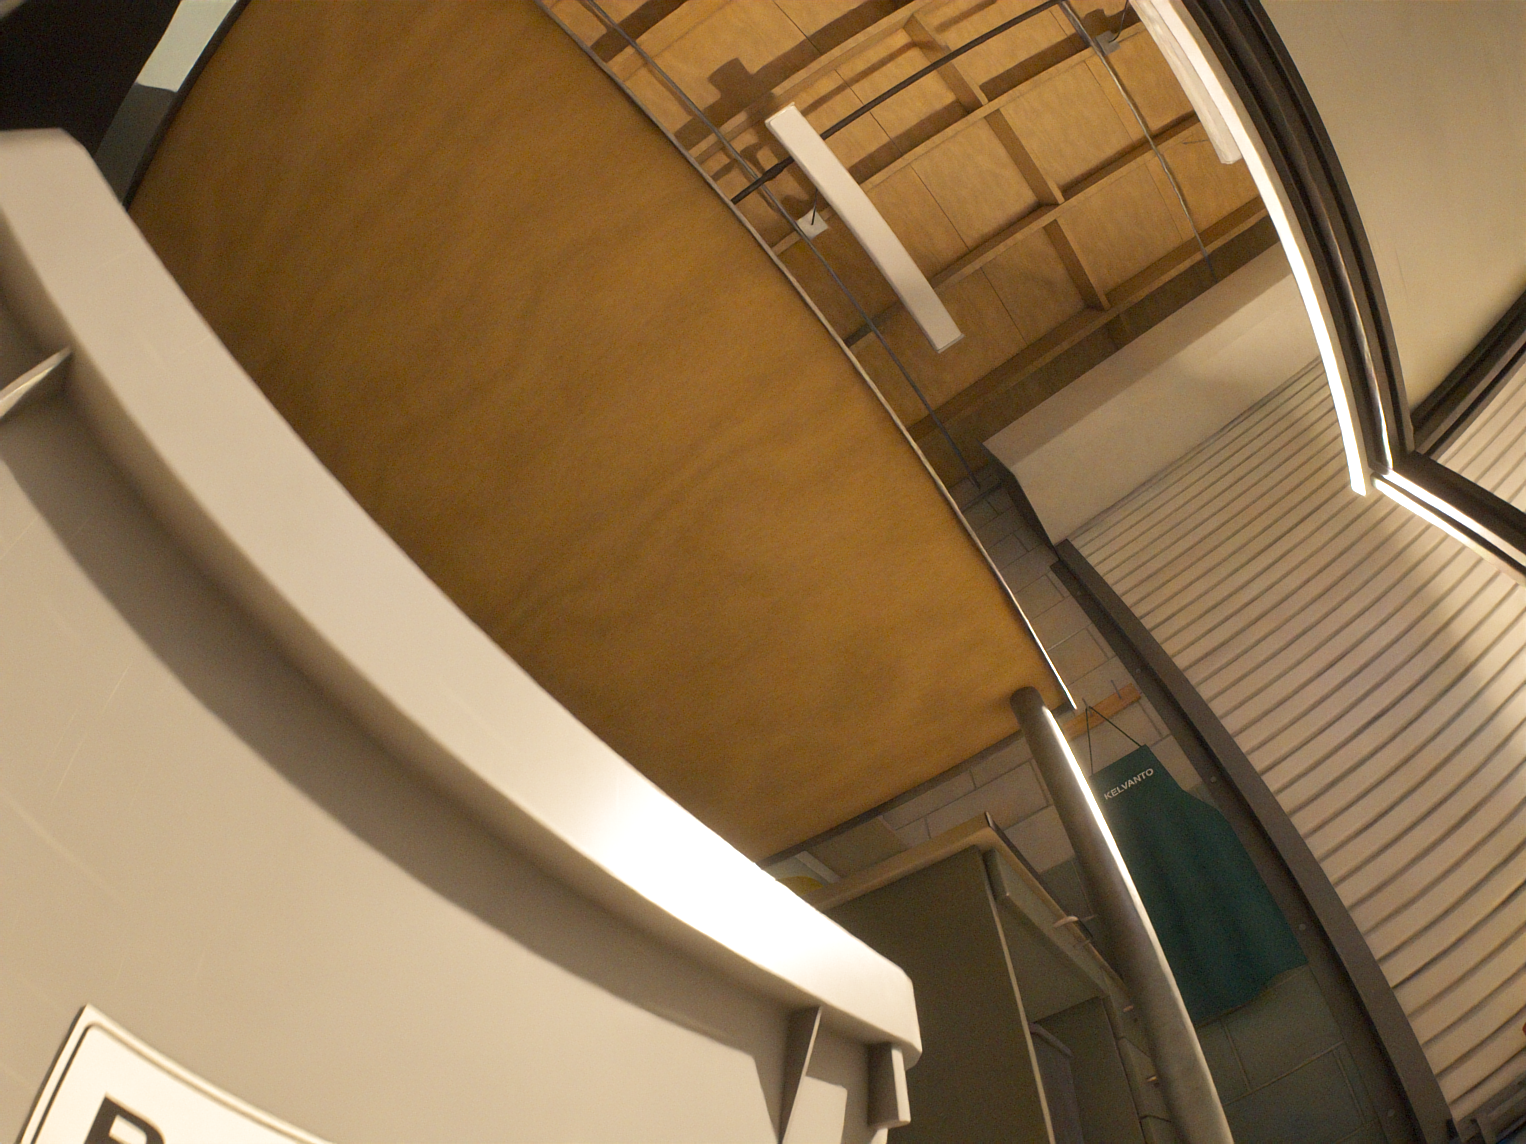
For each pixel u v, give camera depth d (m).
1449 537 1.094
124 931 0.068
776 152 2.572
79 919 0.061
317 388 0.518
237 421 0.125
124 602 0.094
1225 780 1.334
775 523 0.599
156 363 0.105
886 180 2.629
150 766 0.087
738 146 2.557
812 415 0.544
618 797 0.189
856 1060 0.233
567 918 0.163
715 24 2.213
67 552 0.084
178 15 0.289
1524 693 0.723
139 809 0.082
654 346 0.512
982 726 0.735
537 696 0.183
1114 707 1.757
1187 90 1.806
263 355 0.495
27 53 0.146
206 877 0.088
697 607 0.648
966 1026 0.534
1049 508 2.320
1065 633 2.146
